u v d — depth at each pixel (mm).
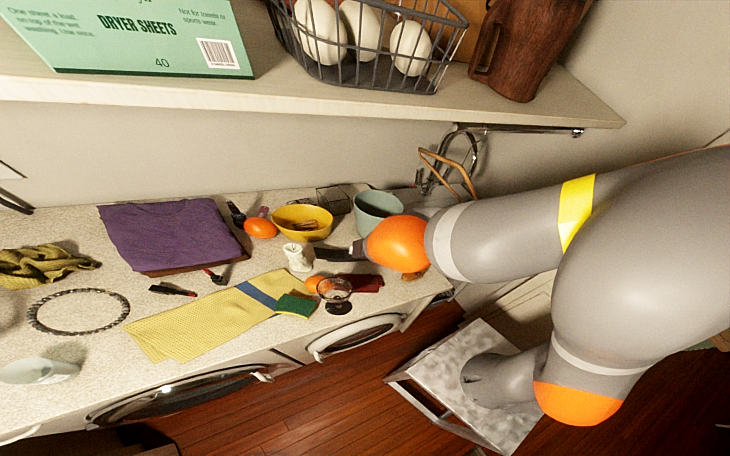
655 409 2090
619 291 140
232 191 779
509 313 1309
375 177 975
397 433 1421
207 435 1173
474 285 1651
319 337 991
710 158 145
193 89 265
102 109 500
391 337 1655
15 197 570
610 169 775
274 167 764
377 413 1434
